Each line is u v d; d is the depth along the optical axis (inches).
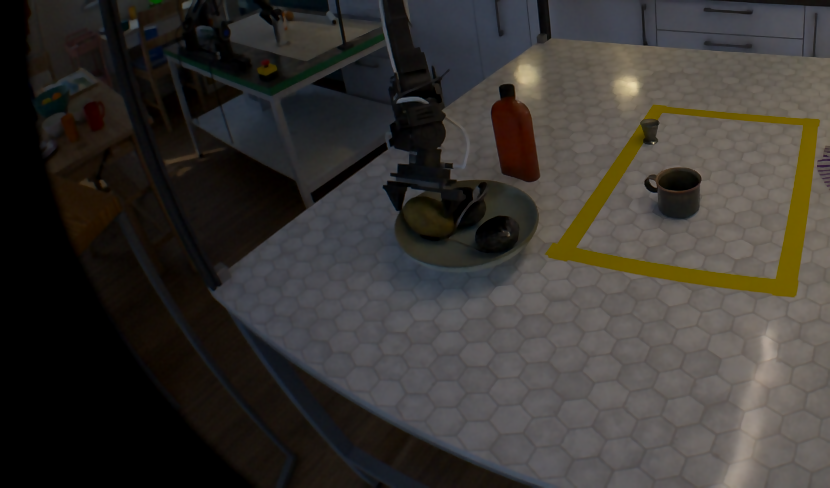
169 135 106.23
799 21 86.74
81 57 96.15
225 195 86.54
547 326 29.51
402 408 21.96
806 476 18.31
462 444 20.30
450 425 21.43
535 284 33.19
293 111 106.89
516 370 25.89
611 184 44.83
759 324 29.21
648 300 31.83
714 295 32.01
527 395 24.15
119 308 47.38
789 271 33.58
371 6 113.20
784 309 30.22
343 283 31.17
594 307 31.25
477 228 37.57
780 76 64.40
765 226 38.55
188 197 82.97
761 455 19.99
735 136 51.73
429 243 35.03
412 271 33.45
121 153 52.59
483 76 108.57
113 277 53.28
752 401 23.56
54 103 49.32
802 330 28.31
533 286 32.99
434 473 40.51
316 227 36.77
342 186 42.84
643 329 29.38
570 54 73.62
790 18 87.04
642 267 34.93
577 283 33.41
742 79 64.15
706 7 90.67
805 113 55.26
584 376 25.74
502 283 33.11
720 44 90.48
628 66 69.16
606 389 24.84
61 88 55.05
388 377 23.98
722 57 70.86
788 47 88.45
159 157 24.53
